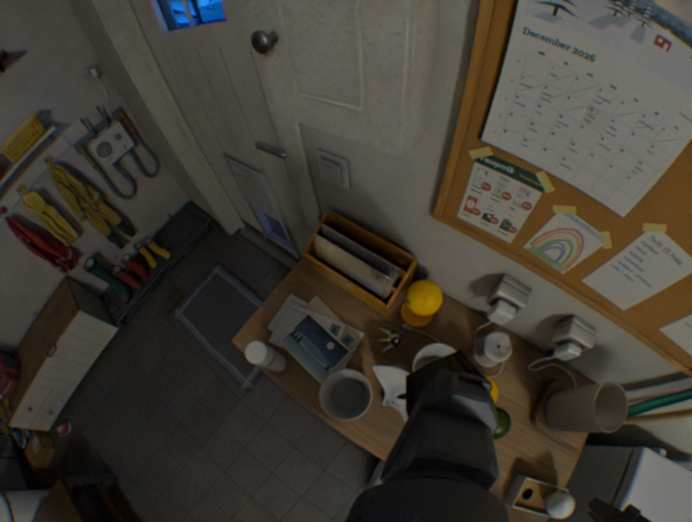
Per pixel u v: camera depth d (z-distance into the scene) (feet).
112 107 3.735
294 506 3.306
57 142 3.056
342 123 1.105
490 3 0.538
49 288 3.942
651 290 0.801
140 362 4.701
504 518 0.251
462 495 0.278
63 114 2.939
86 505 2.484
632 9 0.279
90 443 3.629
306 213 2.594
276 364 1.758
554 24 0.467
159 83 2.995
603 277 0.986
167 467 3.576
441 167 1.276
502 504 0.277
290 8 0.740
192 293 5.473
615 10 0.316
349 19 0.683
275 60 1.001
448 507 0.259
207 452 3.793
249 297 5.331
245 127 2.819
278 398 4.327
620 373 1.337
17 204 2.784
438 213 1.462
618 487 1.195
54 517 1.642
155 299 5.488
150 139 4.698
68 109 2.978
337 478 3.560
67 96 2.834
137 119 4.222
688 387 0.855
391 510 0.277
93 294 4.996
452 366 0.907
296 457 3.775
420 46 0.726
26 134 2.419
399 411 1.724
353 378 1.788
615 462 1.429
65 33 2.135
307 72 0.970
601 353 1.372
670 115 0.385
